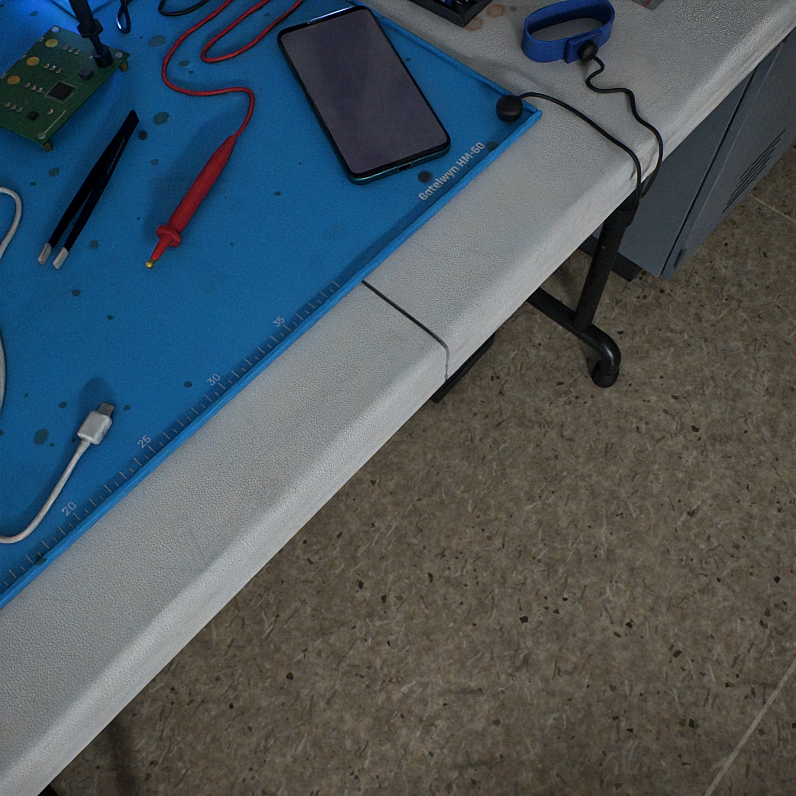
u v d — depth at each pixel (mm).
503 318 493
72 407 430
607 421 1382
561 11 546
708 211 1272
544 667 1205
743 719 1164
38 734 360
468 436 1377
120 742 1176
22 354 446
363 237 475
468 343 470
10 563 393
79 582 390
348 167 489
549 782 1135
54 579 391
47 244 473
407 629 1236
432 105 521
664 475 1335
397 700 1190
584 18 557
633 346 1446
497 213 483
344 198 489
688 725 1163
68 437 422
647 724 1165
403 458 1363
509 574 1269
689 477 1332
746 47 544
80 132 520
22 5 577
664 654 1208
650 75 531
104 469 414
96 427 417
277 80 536
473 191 492
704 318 1468
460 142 506
